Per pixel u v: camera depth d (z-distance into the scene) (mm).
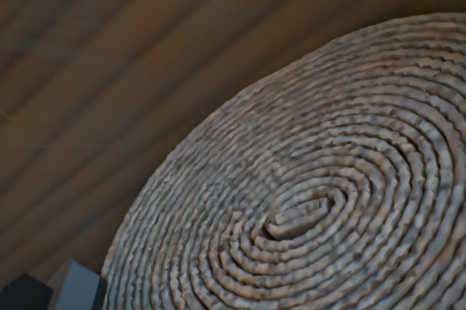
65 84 113
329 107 95
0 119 120
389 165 80
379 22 103
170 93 114
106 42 107
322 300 73
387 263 71
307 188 87
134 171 128
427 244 69
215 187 100
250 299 80
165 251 97
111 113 118
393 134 83
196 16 103
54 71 111
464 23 88
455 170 73
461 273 64
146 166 127
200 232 95
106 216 138
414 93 85
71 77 112
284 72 107
